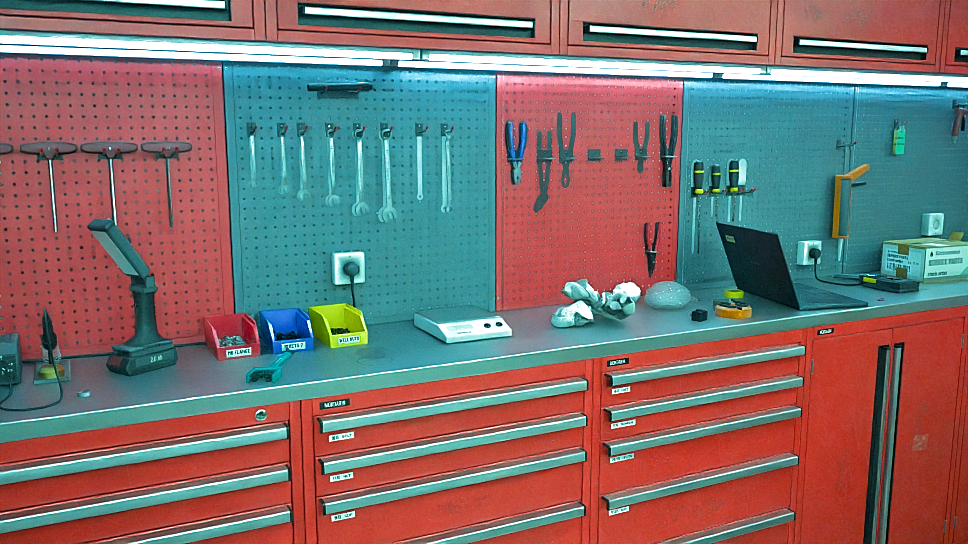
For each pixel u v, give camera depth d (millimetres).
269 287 2202
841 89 3028
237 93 2095
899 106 3177
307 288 2248
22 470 1558
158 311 2087
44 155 1924
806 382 2511
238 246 2151
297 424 1816
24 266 1940
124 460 1636
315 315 2177
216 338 1988
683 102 2719
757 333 2385
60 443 1608
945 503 2911
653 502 2307
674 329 2293
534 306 2577
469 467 2031
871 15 2669
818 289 2792
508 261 2513
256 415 1769
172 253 2103
